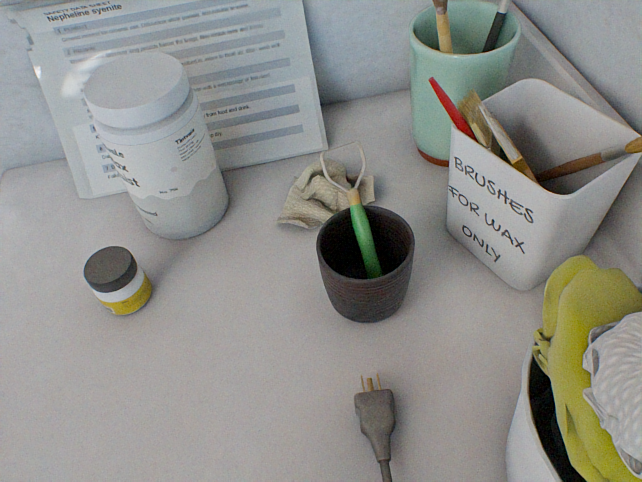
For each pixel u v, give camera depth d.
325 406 0.431
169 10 0.547
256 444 0.416
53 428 0.438
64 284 0.533
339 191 0.546
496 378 0.434
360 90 0.681
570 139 0.462
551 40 0.564
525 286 0.473
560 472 0.311
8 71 0.564
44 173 0.644
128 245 0.559
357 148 0.626
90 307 0.512
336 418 0.424
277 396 0.440
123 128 0.451
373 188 0.563
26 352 0.486
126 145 0.457
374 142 0.631
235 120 0.605
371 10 0.601
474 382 0.434
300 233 0.550
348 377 0.446
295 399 0.437
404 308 0.483
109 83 0.457
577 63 0.528
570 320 0.275
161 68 0.466
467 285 0.494
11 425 0.442
